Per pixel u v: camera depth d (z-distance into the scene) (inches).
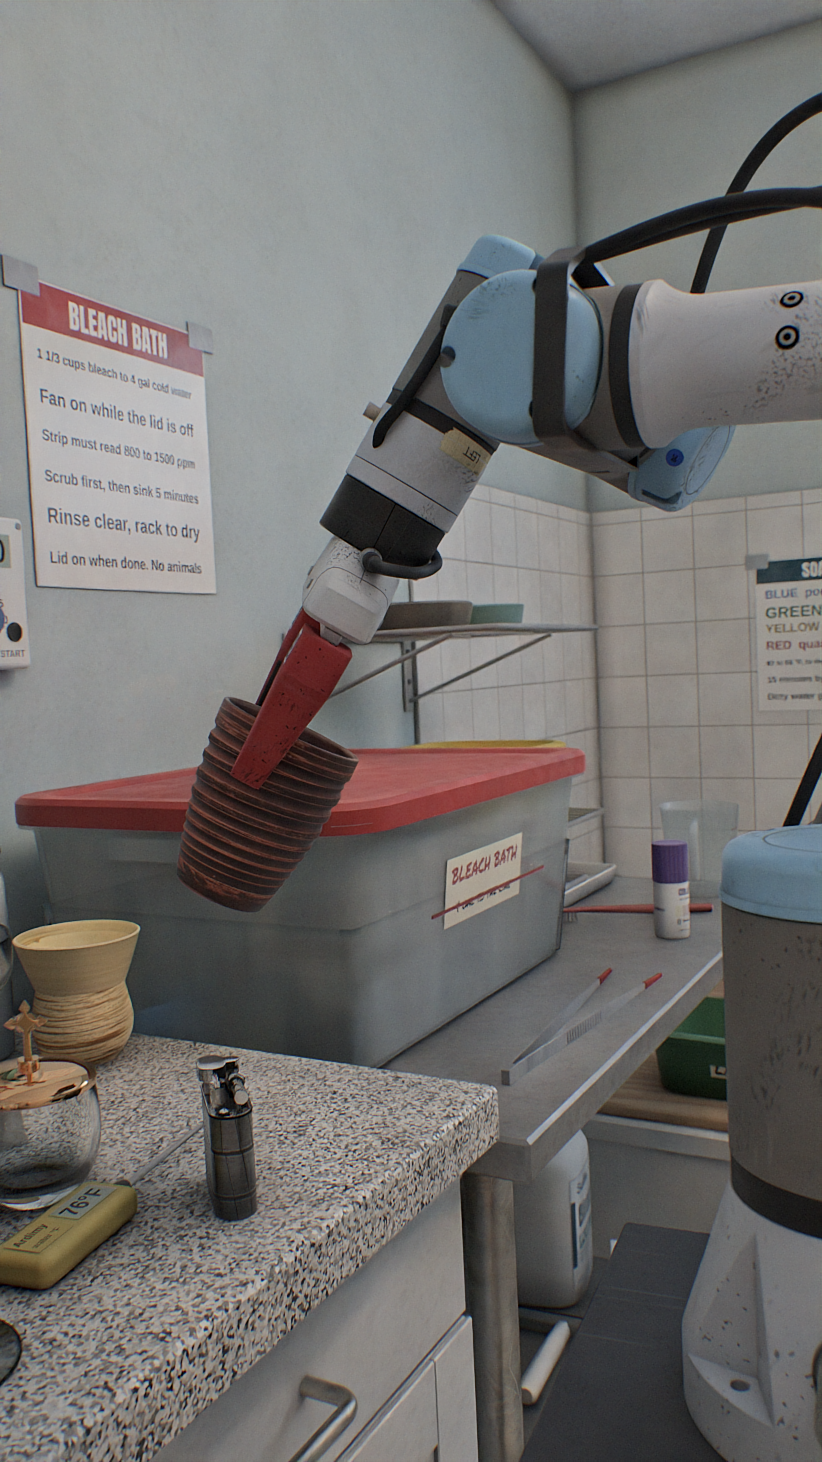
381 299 68.42
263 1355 21.04
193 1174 25.54
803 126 88.24
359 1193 24.25
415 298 72.13
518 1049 37.42
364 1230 24.15
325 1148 26.60
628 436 17.83
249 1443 22.57
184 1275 21.27
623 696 97.91
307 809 24.18
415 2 72.65
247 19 57.21
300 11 61.33
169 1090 30.77
